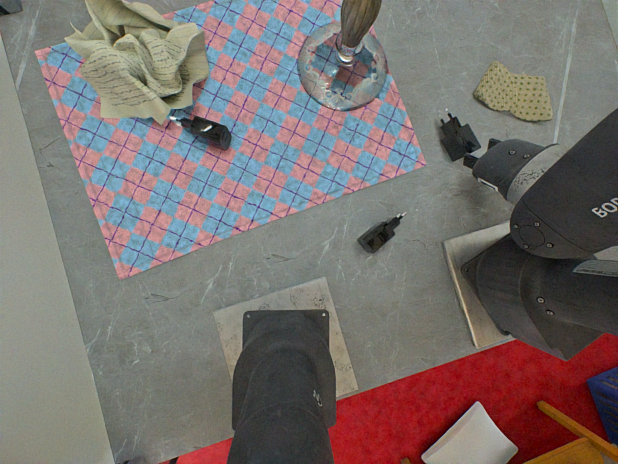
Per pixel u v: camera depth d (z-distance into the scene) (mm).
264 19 387
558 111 415
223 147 354
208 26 381
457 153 376
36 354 291
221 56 380
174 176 367
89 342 353
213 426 358
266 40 385
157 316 360
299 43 389
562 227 210
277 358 259
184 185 367
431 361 382
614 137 164
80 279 356
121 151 364
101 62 293
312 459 144
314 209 382
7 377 259
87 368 346
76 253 357
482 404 1234
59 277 344
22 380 271
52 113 364
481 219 398
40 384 286
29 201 333
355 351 376
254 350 283
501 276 333
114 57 288
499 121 408
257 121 379
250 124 378
